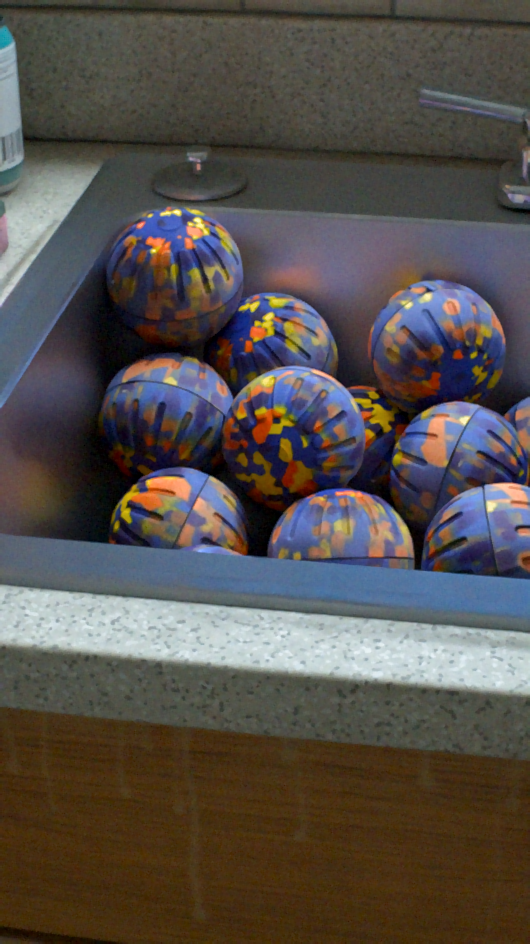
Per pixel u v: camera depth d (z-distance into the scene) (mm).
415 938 851
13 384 966
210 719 758
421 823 811
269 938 869
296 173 1229
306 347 1131
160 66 1259
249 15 1236
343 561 1016
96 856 860
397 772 798
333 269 1180
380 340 1123
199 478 1065
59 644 757
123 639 760
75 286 1075
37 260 1102
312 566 802
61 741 824
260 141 1276
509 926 836
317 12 1233
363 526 1024
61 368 1048
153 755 819
